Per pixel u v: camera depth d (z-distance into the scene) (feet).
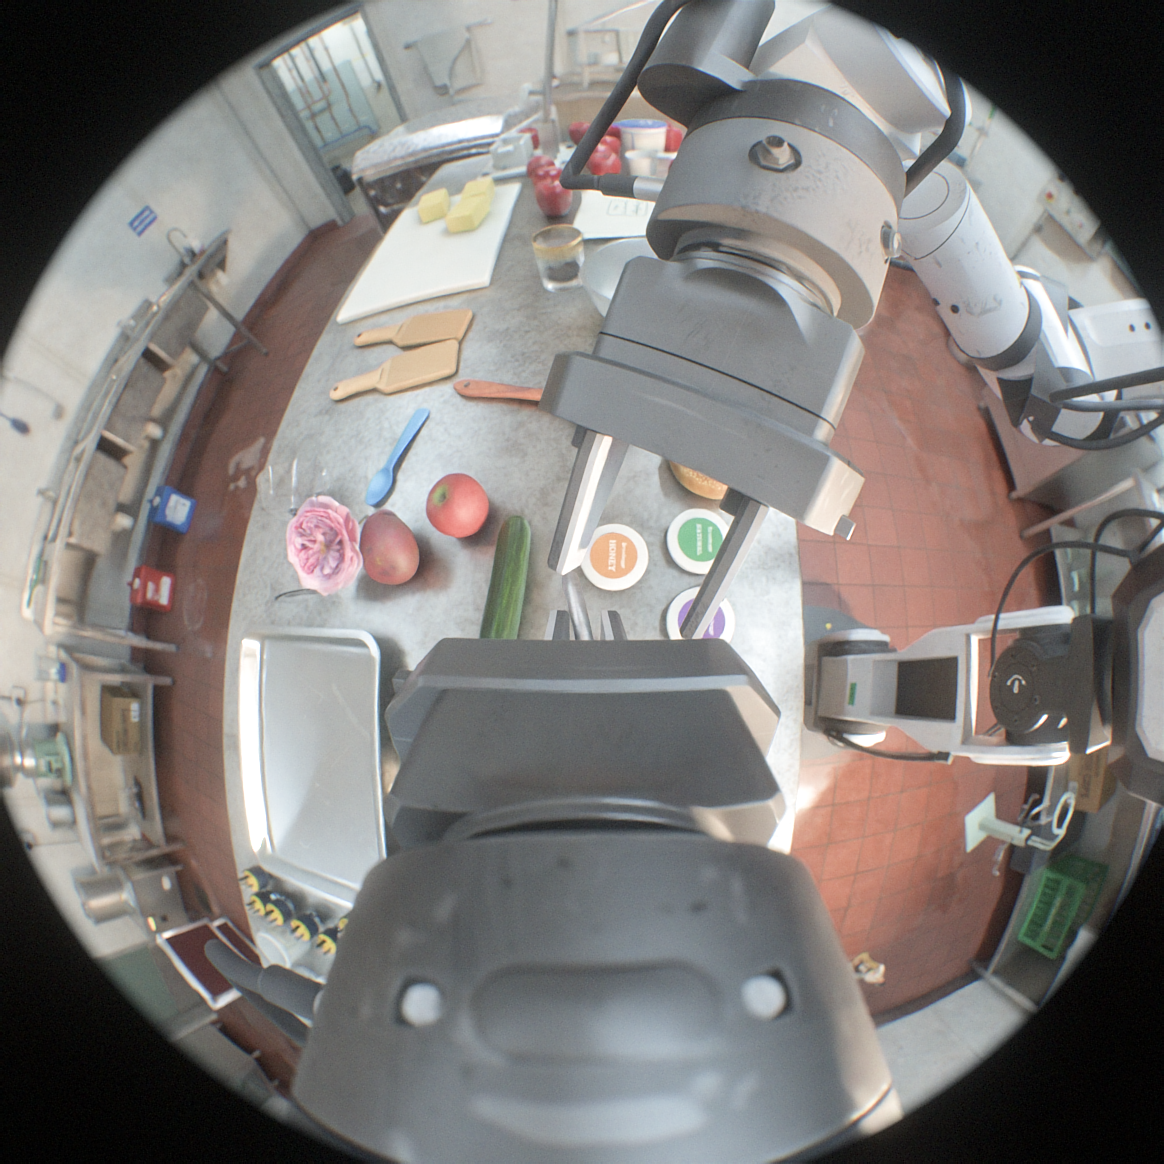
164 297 3.372
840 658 1.822
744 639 1.258
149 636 4.823
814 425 0.319
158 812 3.391
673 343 0.348
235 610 1.483
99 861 1.644
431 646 1.350
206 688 4.431
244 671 1.314
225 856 3.735
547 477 1.456
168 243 3.042
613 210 1.865
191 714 4.358
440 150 2.680
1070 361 0.305
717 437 0.354
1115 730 0.330
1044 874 1.877
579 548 0.550
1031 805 2.777
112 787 3.174
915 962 2.499
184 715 4.368
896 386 4.502
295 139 3.945
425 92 3.897
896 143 0.171
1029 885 1.943
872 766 3.455
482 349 1.654
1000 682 0.893
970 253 0.285
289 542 1.186
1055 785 2.291
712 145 0.218
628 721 0.286
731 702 0.306
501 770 0.234
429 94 3.985
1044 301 0.320
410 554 1.272
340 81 4.190
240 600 1.491
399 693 0.338
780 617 1.261
